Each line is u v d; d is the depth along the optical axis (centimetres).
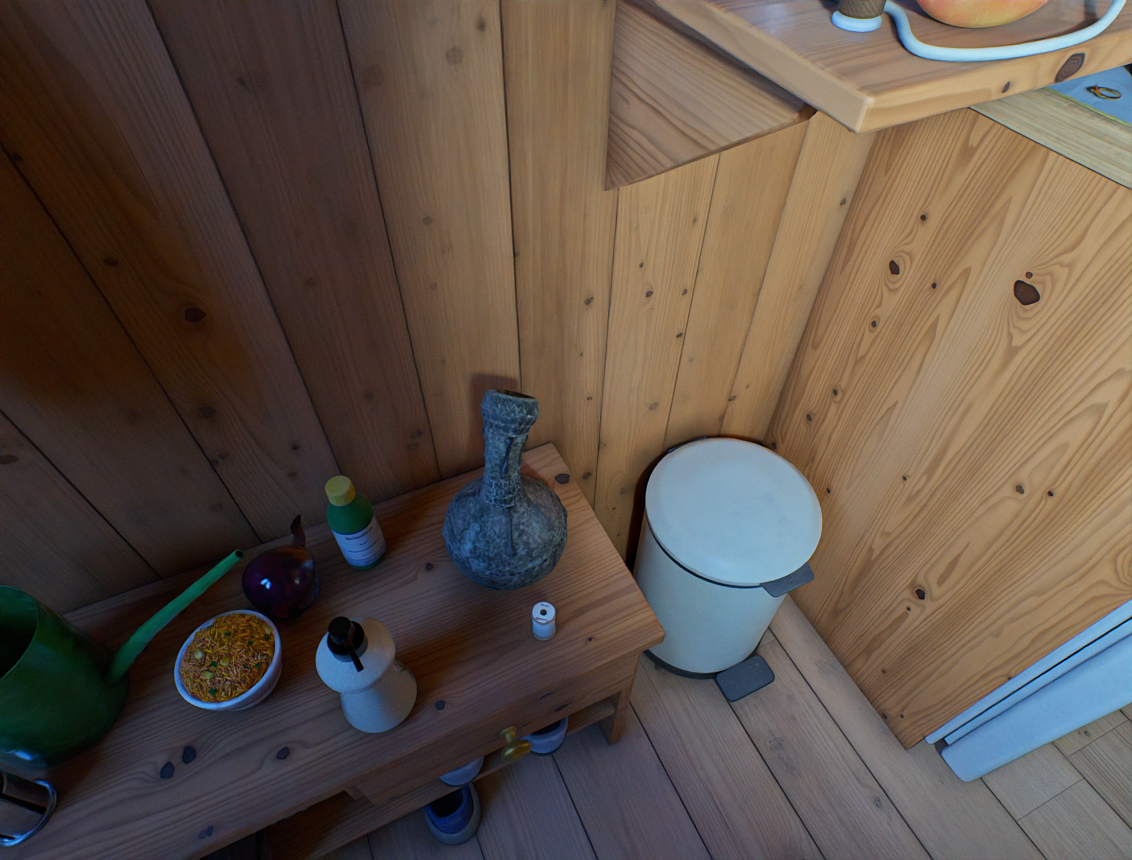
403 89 50.4
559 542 70.8
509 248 65.0
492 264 65.5
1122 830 101.7
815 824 101.3
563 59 54.0
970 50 33.3
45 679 57.7
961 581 85.5
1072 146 58.0
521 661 70.6
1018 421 70.9
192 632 72.3
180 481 67.7
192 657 63.7
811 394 100.9
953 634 89.8
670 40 47.7
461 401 77.4
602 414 91.1
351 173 53.2
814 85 34.0
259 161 49.6
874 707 112.2
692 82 47.0
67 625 61.7
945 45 35.1
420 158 54.8
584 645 71.8
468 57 50.8
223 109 46.3
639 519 118.3
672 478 96.6
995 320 69.6
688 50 46.3
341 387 68.3
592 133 60.0
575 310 74.9
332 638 54.5
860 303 85.9
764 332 93.9
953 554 85.2
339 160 52.1
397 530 80.9
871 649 107.7
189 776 63.1
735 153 68.8
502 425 61.9
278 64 45.8
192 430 64.0
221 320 57.2
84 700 62.1
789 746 108.5
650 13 48.9
